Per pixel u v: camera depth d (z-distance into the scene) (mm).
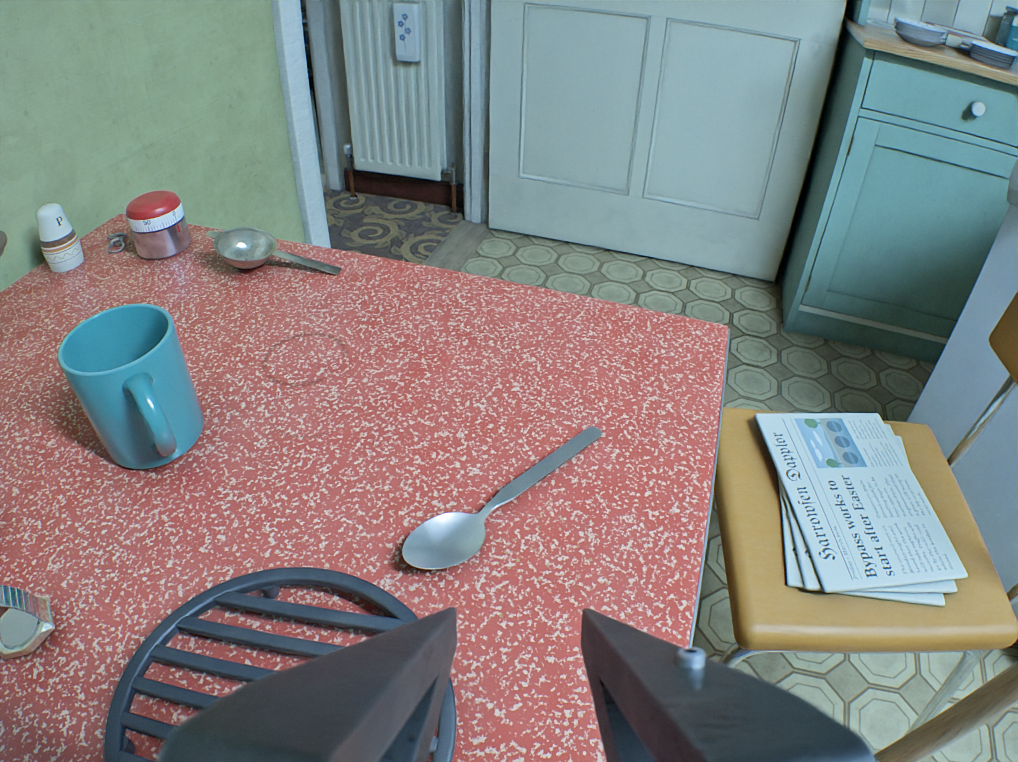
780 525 751
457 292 615
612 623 121
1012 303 737
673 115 1895
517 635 345
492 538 396
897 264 1655
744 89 1778
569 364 534
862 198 1585
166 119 822
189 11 799
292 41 1015
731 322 1923
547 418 482
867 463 804
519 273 2105
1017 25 1365
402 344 548
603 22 1789
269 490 419
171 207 637
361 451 450
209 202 954
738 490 794
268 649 330
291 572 350
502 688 320
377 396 496
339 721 73
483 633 345
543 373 523
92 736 279
